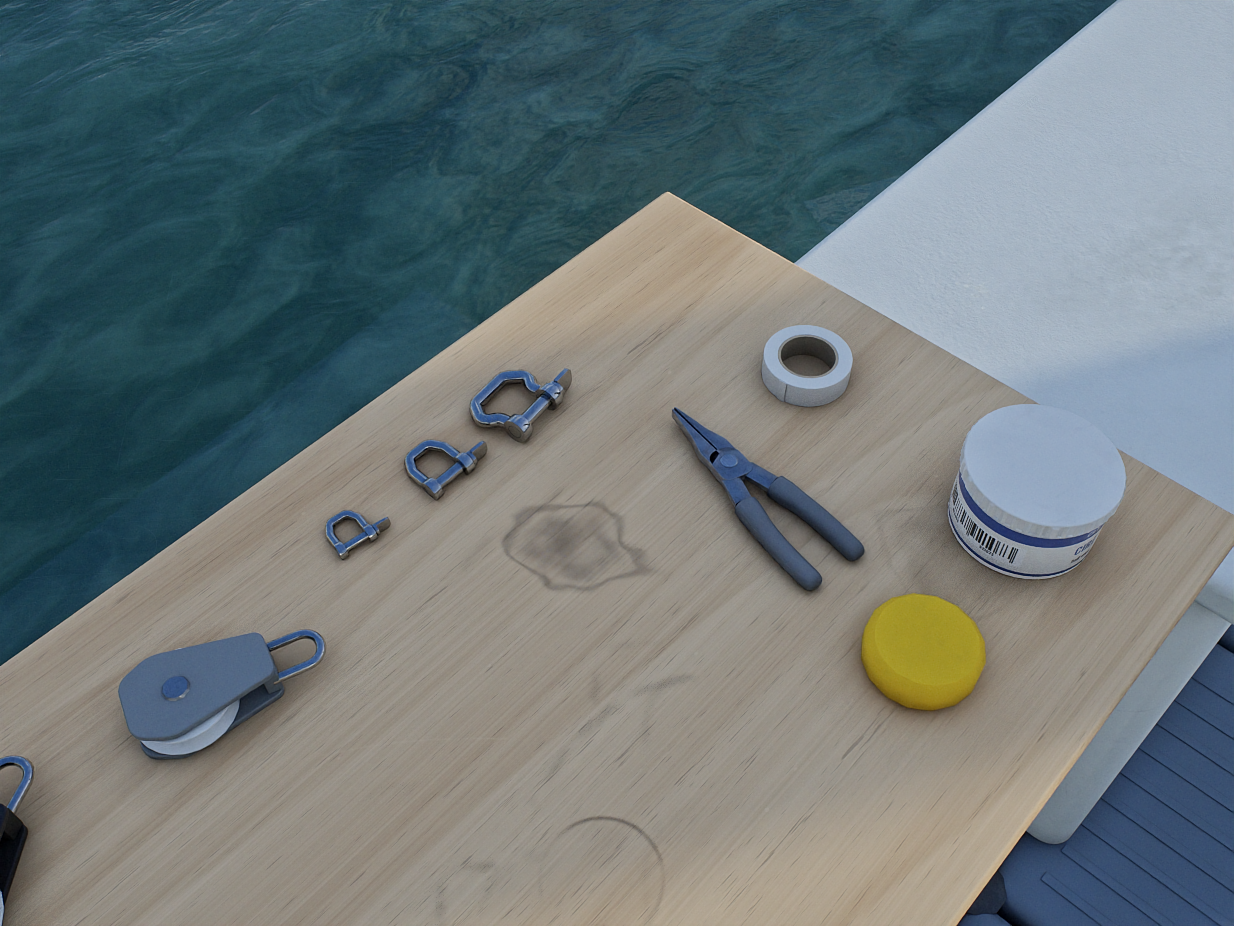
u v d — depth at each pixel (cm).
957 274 117.8
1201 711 150.2
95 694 69.4
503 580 74.3
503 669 70.4
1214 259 119.1
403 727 68.1
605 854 63.4
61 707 68.9
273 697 68.8
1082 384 108.6
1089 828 140.8
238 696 66.4
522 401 83.5
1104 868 138.0
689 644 71.4
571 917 61.4
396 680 69.9
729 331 87.7
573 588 73.9
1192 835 140.4
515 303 89.7
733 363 85.7
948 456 80.3
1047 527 69.6
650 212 96.2
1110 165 128.5
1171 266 118.4
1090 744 121.5
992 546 73.0
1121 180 126.9
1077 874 137.6
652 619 72.5
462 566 74.9
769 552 74.7
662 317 88.7
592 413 82.8
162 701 66.0
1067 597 73.3
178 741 65.2
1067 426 74.0
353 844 63.8
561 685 69.7
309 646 71.4
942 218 123.1
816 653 71.0
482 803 65.2
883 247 120.4
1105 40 143.4
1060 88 137.3
